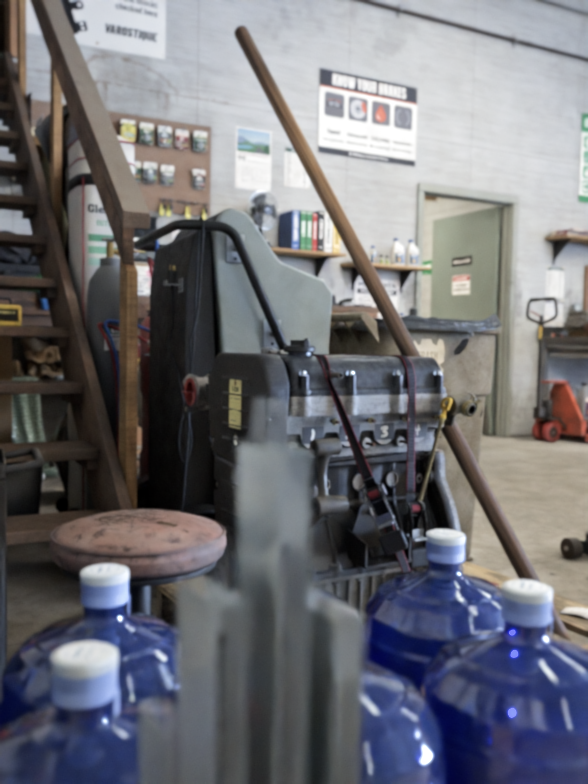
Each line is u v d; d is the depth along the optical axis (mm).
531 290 6926
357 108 5965
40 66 4881
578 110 7053
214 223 2345
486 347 2769
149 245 2921
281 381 1637
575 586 2612
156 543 1311
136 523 1392
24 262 4435
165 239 5329
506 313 6834
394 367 1813
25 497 3330
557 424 6576
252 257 2470
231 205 5539
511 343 6835
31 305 4322
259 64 2259
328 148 5870
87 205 3201
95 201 3209
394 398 1794
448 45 6333
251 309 2480
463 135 6463
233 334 2461
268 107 5625
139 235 5074
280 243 5696
